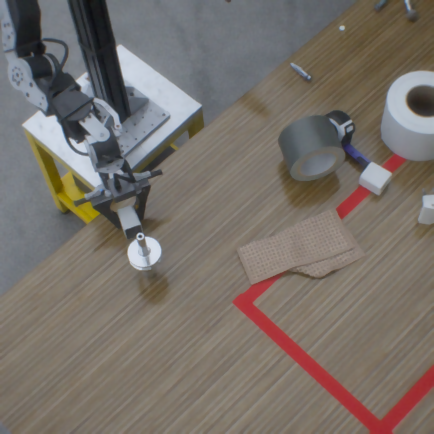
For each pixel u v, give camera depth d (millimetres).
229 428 1524
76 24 1928
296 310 1627
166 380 1571
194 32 3004
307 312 1624
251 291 1649
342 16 1967
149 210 1742
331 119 1752
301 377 1564
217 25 3016
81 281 1673
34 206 2693
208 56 2951
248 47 2963
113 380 1575
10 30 1601
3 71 2954
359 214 1720
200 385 1564
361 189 1747
